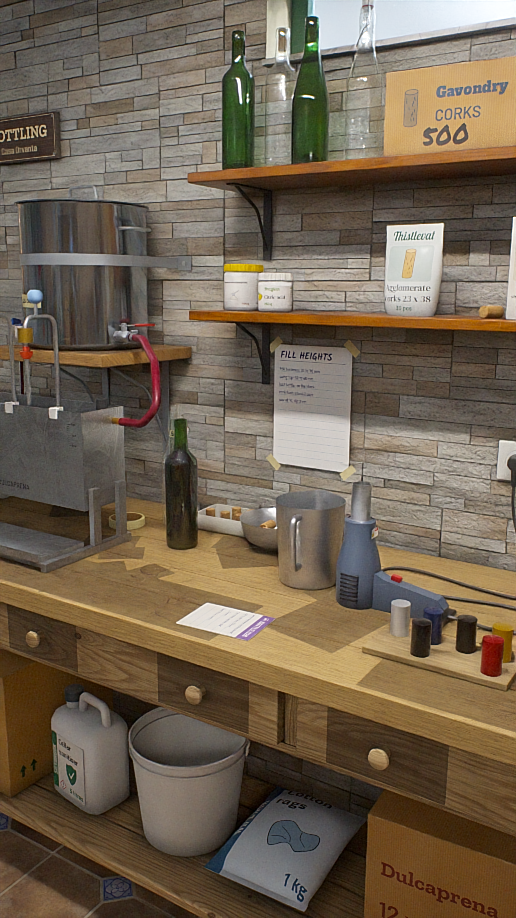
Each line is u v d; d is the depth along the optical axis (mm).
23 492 1840
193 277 2013
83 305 1834
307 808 1770
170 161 1988
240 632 1368
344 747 1242
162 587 1573
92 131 2103
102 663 1510
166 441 2147
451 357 1694
